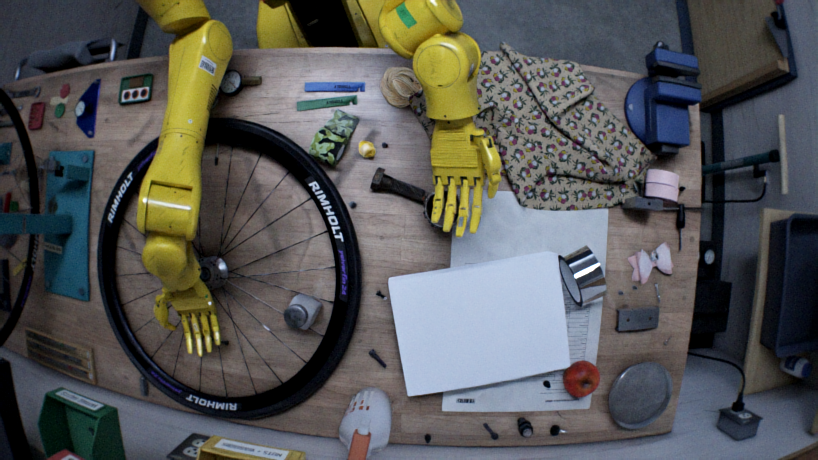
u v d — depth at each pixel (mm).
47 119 912
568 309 903
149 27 1825
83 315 903
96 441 390
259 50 914
